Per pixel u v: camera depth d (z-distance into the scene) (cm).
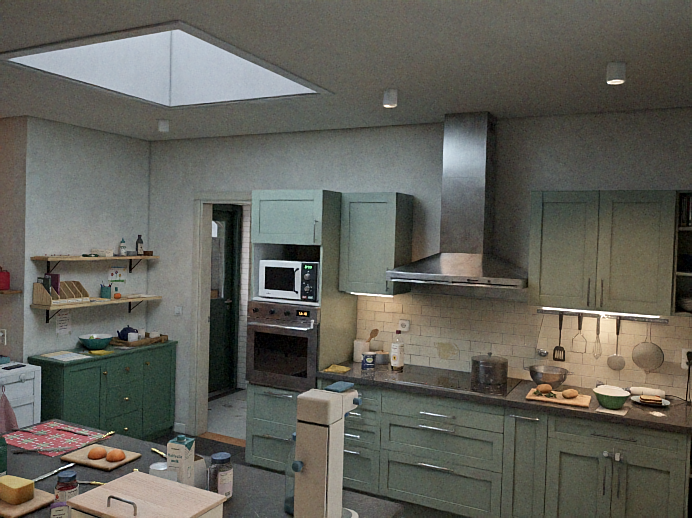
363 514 203.3
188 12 234.8
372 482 399.8
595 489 337.2
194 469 214.5
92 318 519.3
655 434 322.5
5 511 194.4
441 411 377.3
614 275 356.4
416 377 405.2
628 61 280.3
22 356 464.1
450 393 372.5
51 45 278.5
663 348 372.8
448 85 333.4
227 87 386.8
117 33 258.8
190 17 240.2
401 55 281.5
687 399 367.1
